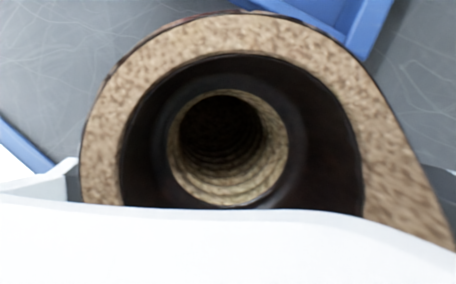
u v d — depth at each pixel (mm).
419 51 144
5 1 172
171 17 160
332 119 73
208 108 132
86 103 161
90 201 73
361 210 66
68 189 90
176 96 92
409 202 64
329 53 70
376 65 146
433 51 144
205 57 75
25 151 160
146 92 75
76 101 162
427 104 142
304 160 84
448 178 74
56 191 87
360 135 67
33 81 166
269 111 90
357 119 67
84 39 165
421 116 142
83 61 164
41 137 163
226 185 97
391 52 146
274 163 90
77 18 166
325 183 75
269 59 73
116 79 75
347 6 140
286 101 87
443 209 66
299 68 71
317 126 80
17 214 50
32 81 166
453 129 140
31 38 168
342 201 70
